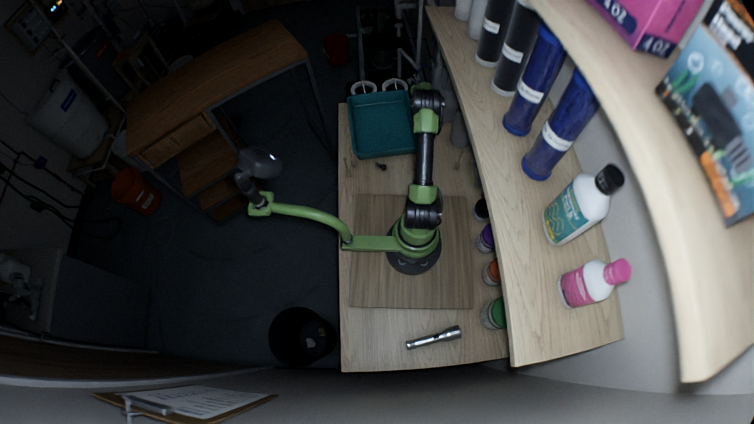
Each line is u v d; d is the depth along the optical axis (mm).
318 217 677
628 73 180
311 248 1954
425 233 718
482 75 637
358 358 843
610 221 438
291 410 588
